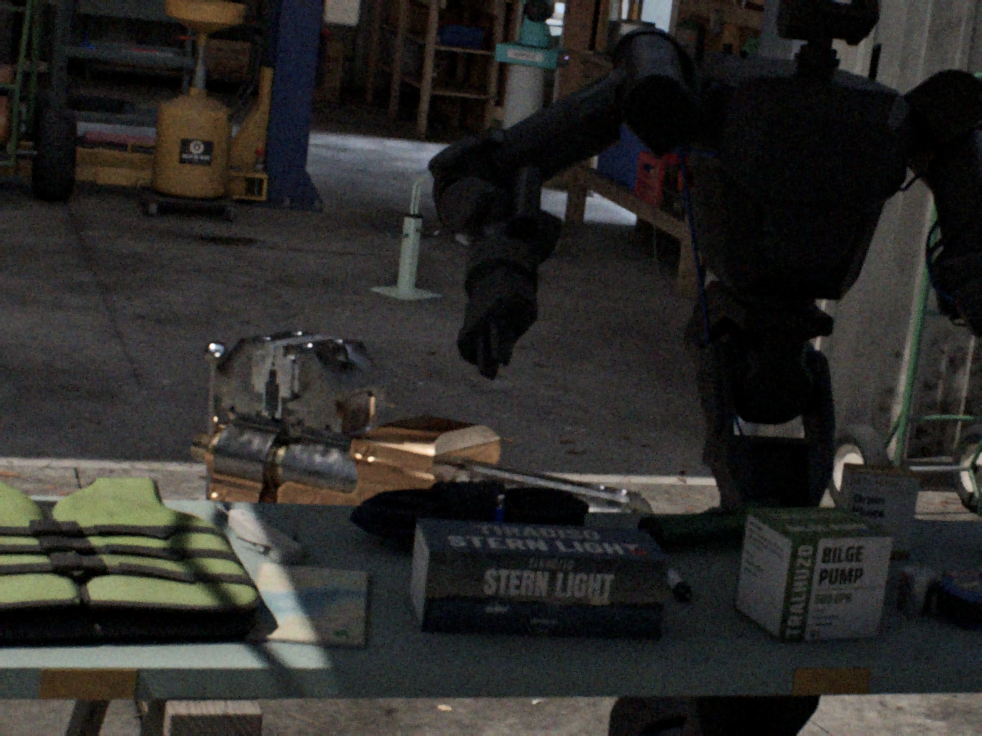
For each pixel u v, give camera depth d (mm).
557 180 11607
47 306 7001
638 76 2719
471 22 13921
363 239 9113
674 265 9530
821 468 2871
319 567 2315
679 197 8900
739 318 2859
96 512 2264
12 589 1983
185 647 2042
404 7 13600
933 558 2690
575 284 8721
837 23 2787
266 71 9650
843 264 2838
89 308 7056
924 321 6051
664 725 3199
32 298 7091
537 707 4107
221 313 7256
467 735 3923
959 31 5864
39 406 5765
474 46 13122
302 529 2458
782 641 2293
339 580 2281
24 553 2090
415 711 4003
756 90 2741
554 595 2205
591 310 8208
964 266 2743
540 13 9209
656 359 7469
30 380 6025
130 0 10664
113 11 10646
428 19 13869
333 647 2098
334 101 14317
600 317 8093
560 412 6505
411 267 8012
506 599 2192
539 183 2538
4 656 1955
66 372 6171
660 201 9098
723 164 2759
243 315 7272
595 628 2226
